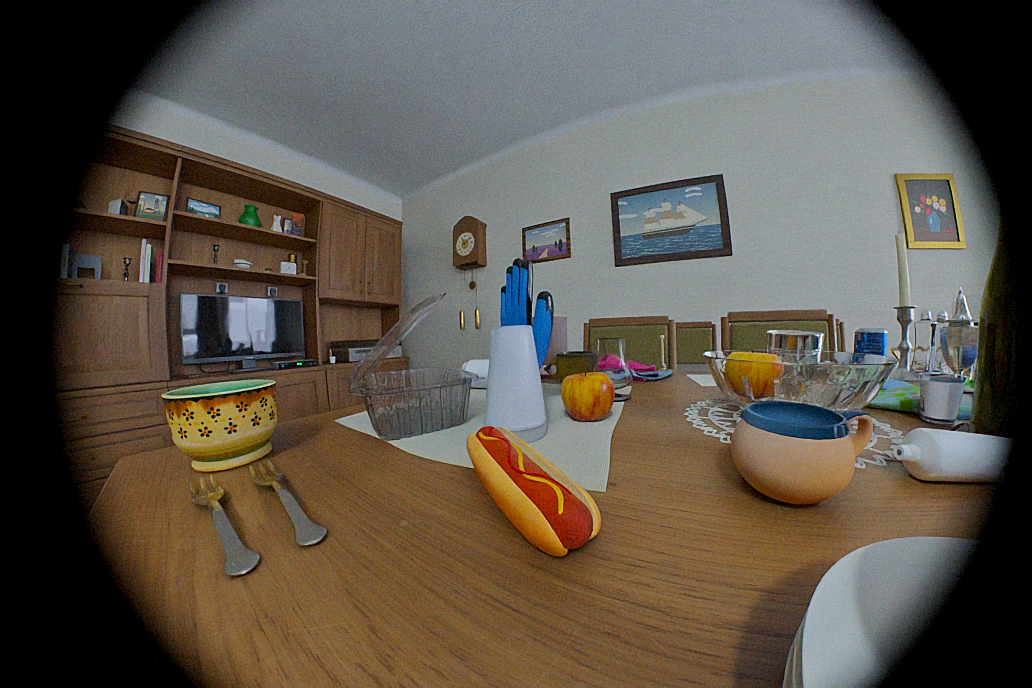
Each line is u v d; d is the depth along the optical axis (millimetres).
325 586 83
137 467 129
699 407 338
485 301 2091
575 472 192
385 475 186
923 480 101
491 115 1539
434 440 260
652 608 79
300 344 1580
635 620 75
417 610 80
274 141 1379
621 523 132
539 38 997
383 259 2058
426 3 767
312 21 713
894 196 831
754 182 1186
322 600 76
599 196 1612
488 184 2022
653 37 950
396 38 911
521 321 357
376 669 55
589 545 117
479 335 2139
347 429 285
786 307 1171
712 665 53
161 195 786
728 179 1249
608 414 336
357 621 71
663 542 114
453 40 974
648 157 1445
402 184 2276
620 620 76
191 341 999
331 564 96
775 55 892
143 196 714
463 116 1526
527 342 262
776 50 862
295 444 230
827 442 104
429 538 122
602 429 282
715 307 1348
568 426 297
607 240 1611
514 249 1938
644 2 777
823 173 1003
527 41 1013
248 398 176
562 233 1739
